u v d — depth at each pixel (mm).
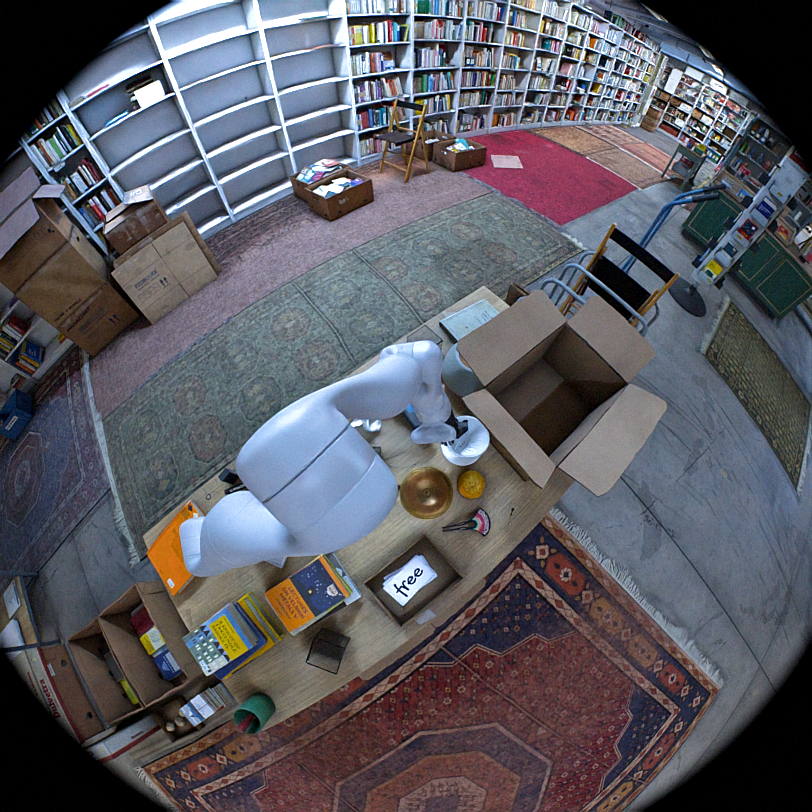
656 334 1914
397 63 2095
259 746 909
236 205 2471
